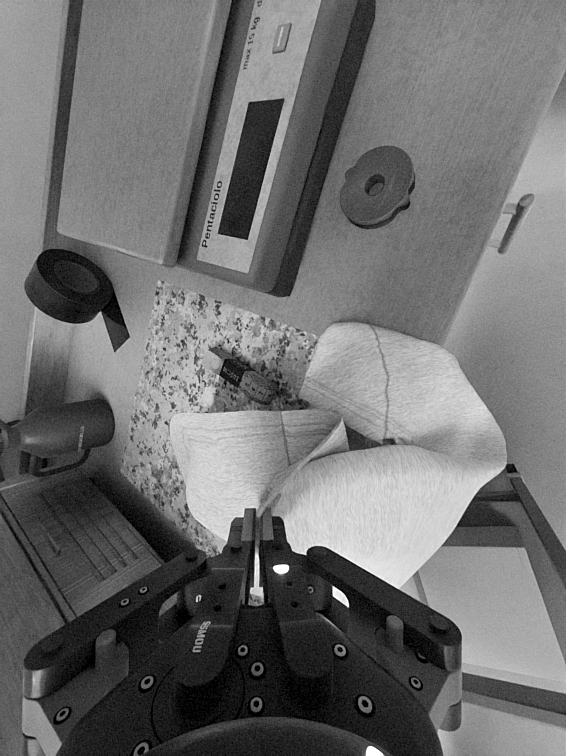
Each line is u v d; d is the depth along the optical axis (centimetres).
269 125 21.4
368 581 10.6
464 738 33.1
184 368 37.6
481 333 94.5
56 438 40.2
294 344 29.1
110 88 27.2
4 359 47.8
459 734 33.3
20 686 24.2
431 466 21.3
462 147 21.3
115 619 8.8
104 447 49.0
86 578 33.5
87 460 52.2
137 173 25.6
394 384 22.6
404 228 23.5
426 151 22.5
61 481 45.7
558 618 71.0
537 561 72.6
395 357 22.6
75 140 30.9
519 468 90.9
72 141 31.2
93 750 5.8
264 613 9.2
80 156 30.5
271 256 23.7
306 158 22.8
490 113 20.3
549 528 58.3
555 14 18.4
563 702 30.7
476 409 27.8
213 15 20.8
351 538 19.0
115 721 6.3
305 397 25.6
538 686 90.8
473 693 33.6
